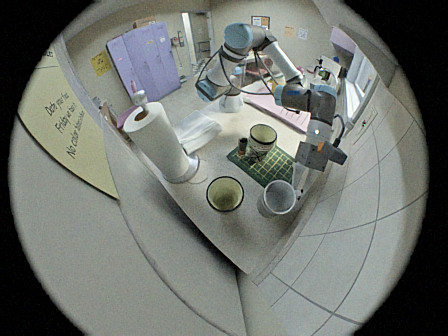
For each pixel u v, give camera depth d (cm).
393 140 5.2
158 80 210.1
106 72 135.8
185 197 38.4
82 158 8.6
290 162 41.3
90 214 6.2
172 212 36.2
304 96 21.8
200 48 341.4
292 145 45.1
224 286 16.7
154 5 73.2
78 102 11.5
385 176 6.4
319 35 82.1
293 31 111.6
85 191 7.1
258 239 30.9
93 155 11.6
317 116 21.2
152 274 7.7
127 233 9.5
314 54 124.6
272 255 25.2
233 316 8.6
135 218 13.4
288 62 24.5
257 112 55.9
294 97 23.6
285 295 11.0
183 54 230.6
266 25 133.0
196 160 42.9
